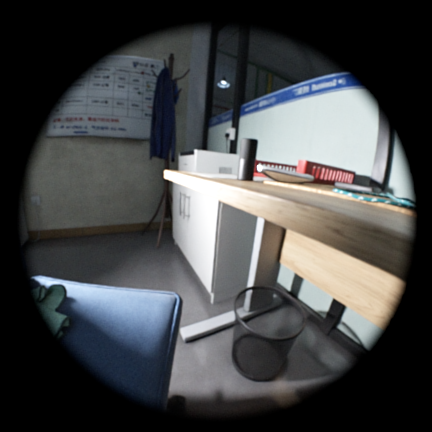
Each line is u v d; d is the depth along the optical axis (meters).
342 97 0.681
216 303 1.000
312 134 0.859
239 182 0.291
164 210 1.672
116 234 1.810
